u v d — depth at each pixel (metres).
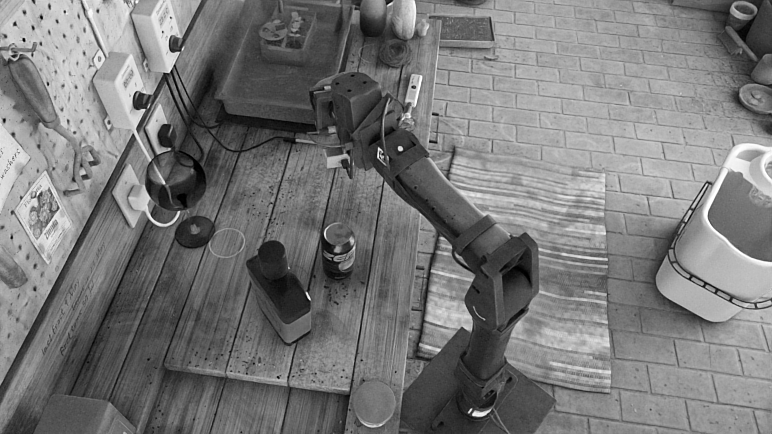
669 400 1.915
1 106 0.752
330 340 1.053
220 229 1.186
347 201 1.239
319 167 1.292
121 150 1.074
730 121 2.691
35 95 0.770
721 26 3.112
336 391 1.014
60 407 0.839
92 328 1.031
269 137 1.339
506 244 0.758
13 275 0.765
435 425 1.067
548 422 1.857
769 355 2.021
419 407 1.095
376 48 1.538
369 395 0.953
